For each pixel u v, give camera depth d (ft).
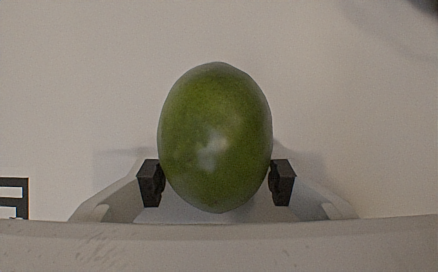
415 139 0.445
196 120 0.217
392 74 0.452
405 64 0.452
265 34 0.461
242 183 0.230
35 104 0.468
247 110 0.225
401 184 0.443
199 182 0.227
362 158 0.447
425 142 0.445
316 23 0.459
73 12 0.474
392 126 0.448
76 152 0.461
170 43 0.465
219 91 0.224
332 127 0.451
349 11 0.459
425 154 0.444
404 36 0.454
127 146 0.459
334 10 0.460
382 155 0.446
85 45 0.470
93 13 0.472
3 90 0.471
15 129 0.467
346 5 0.459
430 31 0.453
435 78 0.449
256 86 0.267
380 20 0.457
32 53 0.473
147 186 0.278
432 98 0.448
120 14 0.470
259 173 0.248
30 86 0.470
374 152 0.447
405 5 0.457
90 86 0.466
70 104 0.466
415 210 0.440
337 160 0.448
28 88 0.470
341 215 0.210
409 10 0.456
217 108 0.216
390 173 0.444
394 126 0.448
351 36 0.457
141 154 0.458
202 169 0.219
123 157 0.459
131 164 0.458
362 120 0.450
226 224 0.172
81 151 0.461
